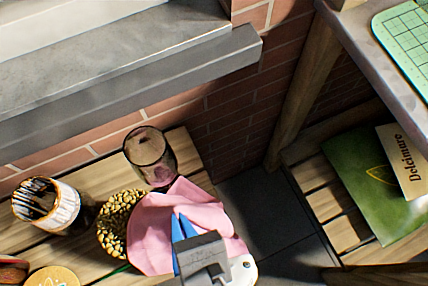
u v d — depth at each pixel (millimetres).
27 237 586
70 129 456
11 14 414
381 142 905
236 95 685
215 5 483
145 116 599
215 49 473
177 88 484
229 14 467
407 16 470
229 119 779
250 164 1235
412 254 910
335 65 774
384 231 888
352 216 947
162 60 467
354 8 481
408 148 879
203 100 642
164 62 466
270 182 1268
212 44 476
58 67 448
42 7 418
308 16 548
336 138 978
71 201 493
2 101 431
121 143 648
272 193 1253
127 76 459
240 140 945
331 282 1067
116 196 543
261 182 1268
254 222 1216
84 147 600
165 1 486
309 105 775
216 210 517
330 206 958
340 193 971
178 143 645
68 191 493
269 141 1081
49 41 458
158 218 462
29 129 432
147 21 474
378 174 911
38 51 458
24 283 559
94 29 470
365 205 913
